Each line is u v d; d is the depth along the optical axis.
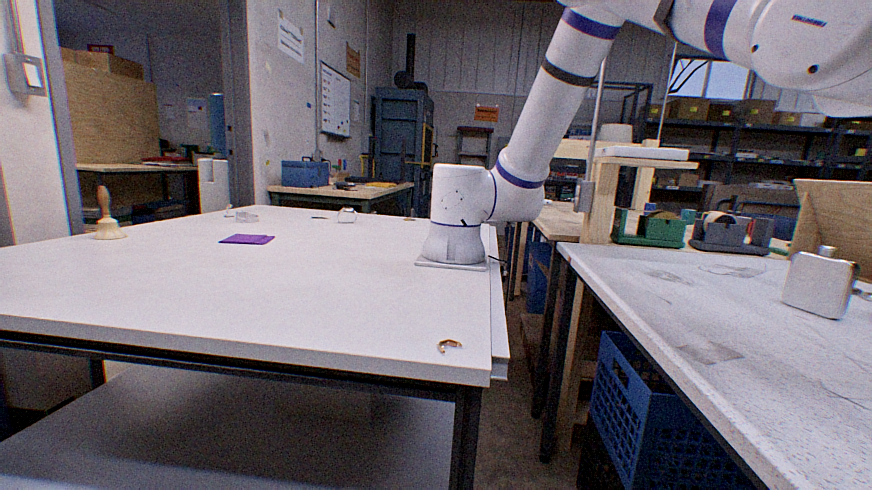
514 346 2.218
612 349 1.066
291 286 0.860
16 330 0.641
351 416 1.157
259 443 1.045
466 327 0.709
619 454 0.977
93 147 3.458
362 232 1.531
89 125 3.407
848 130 4.681
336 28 3.412
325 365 0.596
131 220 3.502
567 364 1.397
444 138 5.567
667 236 1.246
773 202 3.594
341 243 1.314
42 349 0.656
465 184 1.069
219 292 0.795
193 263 0.977
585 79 0.870
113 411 1.129
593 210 1.241
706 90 5.186
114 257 0.980
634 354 1.157
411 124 4.546
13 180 1.150
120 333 0.621
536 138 0.985
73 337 0.632
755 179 5.331
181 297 0.755
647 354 0.630
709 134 5.258
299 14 2.746
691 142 5.299
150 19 4.939
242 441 1.048
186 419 1.117
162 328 0.624
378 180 3.333
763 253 1.230
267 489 0.905
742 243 1.231
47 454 0.961
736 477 0.864
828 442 0.350
